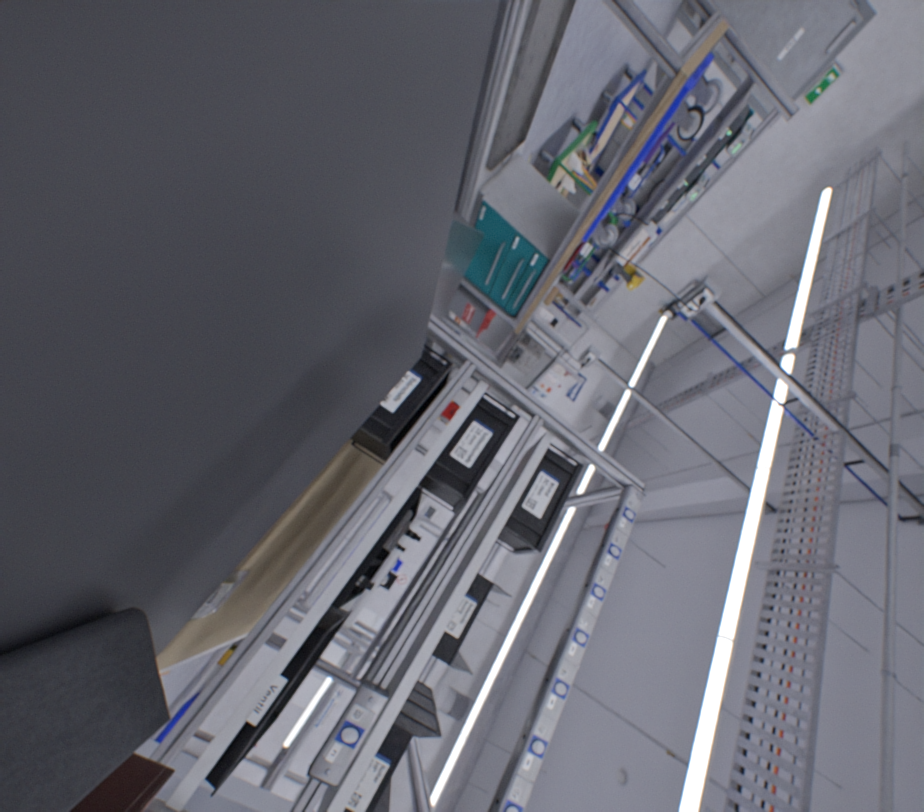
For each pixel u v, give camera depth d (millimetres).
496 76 1334
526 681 5439
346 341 308
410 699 773
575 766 3769
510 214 1838
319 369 296
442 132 237
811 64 4234
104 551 205
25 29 77
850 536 2887
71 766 189
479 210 1850
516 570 6399
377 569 1010
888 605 1747
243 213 148
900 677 2189
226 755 539
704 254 6367
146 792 310
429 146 234
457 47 199
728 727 2794
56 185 96
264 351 217
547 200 1976
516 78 1364
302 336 243
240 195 142
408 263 319
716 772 2684
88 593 217
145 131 105
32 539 158
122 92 96
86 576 205
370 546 670
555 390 3907
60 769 184
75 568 193
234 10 105
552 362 3216
